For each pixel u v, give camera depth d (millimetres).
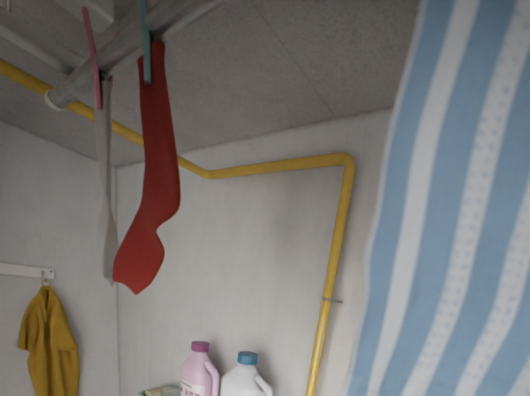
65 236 901
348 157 451
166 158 246
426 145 105
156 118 243
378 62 357
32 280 863
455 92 98
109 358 1126
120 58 254
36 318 874
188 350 855
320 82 411
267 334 659
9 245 799
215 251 723
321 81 409
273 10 312
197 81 454
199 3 189
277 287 622
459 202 102
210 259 738
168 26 211
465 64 96
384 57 348
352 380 147
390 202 121
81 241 940
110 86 273
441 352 117
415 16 291
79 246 940
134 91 508
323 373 585
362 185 484
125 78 474
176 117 575
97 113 294
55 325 899
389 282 122
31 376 907
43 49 285
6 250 797
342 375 560
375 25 309
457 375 119
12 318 849
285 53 369
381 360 130
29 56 454
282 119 522
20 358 891
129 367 1113
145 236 277
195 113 549
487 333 112
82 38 398
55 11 358
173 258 835
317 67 383
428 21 104
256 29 340
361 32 320
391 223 120
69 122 673
